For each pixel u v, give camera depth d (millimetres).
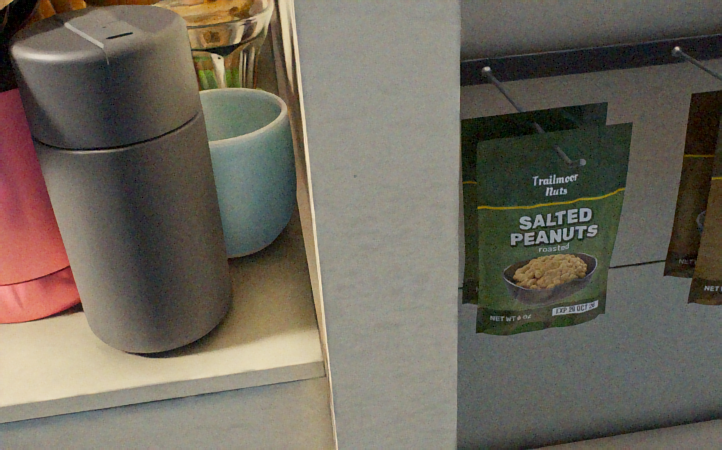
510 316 680
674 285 970
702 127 674
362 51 308
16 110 379
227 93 503
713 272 695
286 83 775
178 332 401
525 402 1033
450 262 365
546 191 620
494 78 747
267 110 499
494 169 611
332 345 379
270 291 455
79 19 362
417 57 313
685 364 1043
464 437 1048
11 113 378
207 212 391
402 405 406
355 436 412
